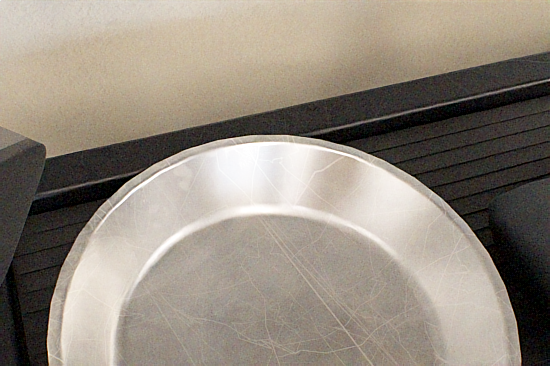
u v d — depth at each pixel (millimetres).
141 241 257
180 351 242
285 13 338
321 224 278
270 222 277
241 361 242
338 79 389
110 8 301
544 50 435
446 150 313
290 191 277
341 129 307
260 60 357
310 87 386
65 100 333
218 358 242
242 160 270
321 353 246
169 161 260
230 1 321
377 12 359
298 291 260
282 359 244
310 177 275
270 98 382
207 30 329
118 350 240
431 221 259
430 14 374
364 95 317
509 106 333
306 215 279
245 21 333
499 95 328
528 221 260
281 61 363
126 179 282
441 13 376
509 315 233
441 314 255
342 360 245
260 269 264
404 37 381
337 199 276
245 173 272
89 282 237
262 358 243
